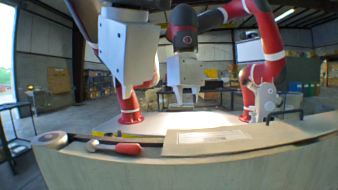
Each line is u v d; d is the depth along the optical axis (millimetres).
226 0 5373
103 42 204
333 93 4630
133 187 213
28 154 1427
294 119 278
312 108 2975
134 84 189
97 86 8540
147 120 970
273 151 228
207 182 202
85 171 218
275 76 567
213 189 203
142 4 146
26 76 3509
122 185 215
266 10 450
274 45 501
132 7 157
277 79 567
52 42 4810
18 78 3177
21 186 821
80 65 6159
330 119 225
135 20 161
